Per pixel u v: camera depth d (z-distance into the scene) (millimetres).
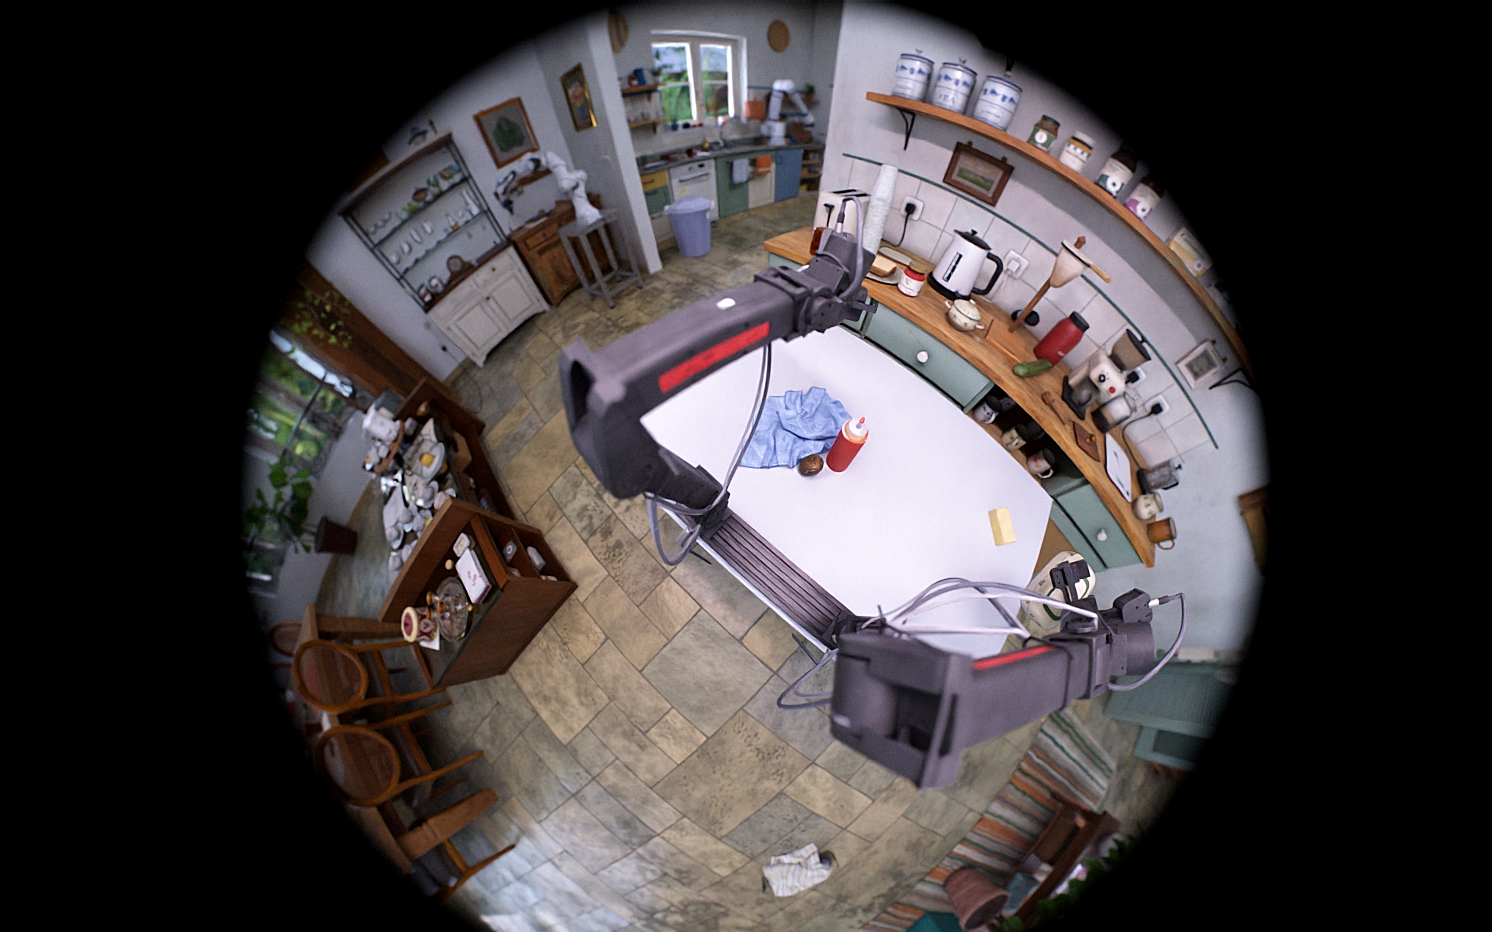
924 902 581
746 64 1033
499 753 932
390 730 530
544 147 968
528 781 895
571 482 1466
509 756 936
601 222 1340
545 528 1379
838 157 641
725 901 687
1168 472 377
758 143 2017
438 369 1651
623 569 1318
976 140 321
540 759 959
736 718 1100
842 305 269
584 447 215
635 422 180
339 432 974
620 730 1059
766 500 641
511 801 823
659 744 1045
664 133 1476
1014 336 649
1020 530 612
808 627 526
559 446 1545
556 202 1385
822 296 248
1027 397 582
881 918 567
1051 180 269
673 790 961
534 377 1755
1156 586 644
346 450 1088
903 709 156
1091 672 123
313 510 869
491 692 1058
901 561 594
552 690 1102
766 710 1113
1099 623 191
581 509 1415
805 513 631
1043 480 781
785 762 1023
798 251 769
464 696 1024
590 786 934
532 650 1163
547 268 1699
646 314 1930
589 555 1337
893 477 659
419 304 1028
